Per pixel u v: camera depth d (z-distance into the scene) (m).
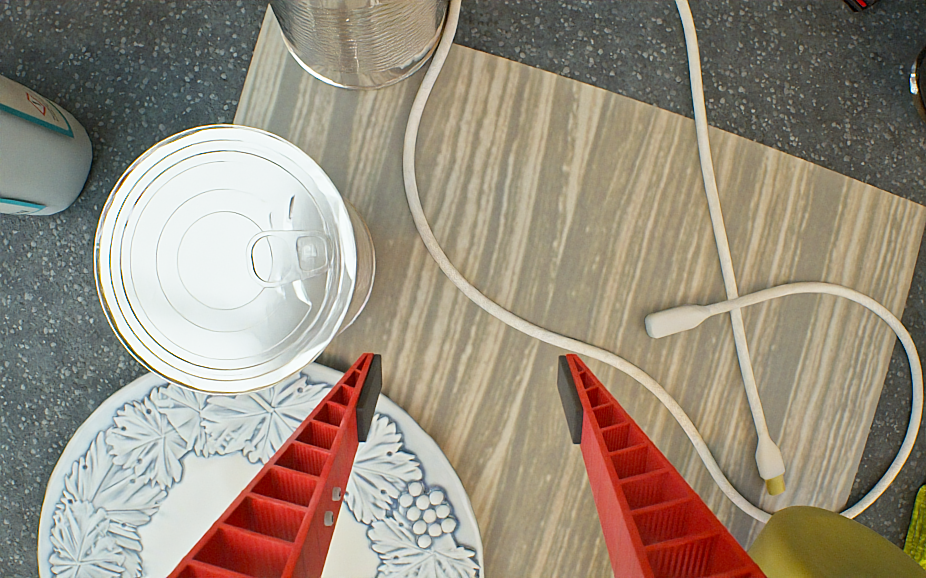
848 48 0.299
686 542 0.100
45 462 0.291
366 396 0.157
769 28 0.297
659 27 0.294
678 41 0.295
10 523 0.291
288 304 0.183
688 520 0.113
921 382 0.306
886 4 0.299
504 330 0.296
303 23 0.221
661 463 0.124
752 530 0.308
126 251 0.180
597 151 0.293
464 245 0.293
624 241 0.296
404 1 0.207
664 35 0.294
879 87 0.301
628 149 0.294
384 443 0.279
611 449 0.139
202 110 0.285
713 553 0.103
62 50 0.280
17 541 0.292
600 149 0.293
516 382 0.297
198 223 0.181
